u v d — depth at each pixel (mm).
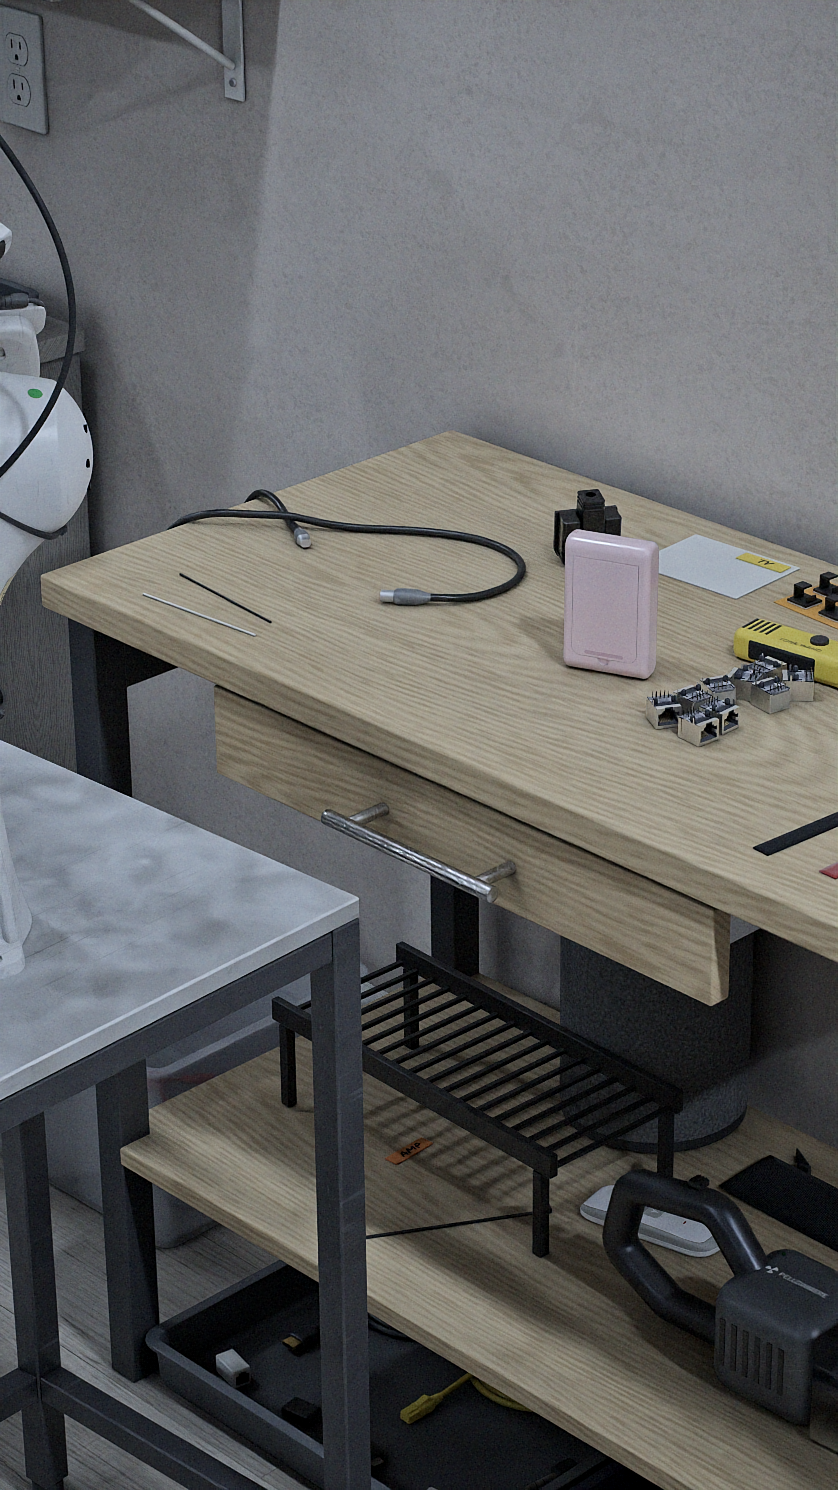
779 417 2775
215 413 3297
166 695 3495
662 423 2872
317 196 3096
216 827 3502
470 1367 2684
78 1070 2245
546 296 2924
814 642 2553
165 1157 2935
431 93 2949
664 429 2872
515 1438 2973
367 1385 2574
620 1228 2698
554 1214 2852
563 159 2860
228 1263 3218
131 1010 2266
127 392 3387
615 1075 2883
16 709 3472
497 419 3015
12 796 2546
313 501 2882
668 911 2343
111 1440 2797
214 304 3248
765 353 2765
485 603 2690
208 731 3462
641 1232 2813
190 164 3210
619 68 2784
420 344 3057
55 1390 2831
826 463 2754
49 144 3355
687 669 2576
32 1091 2219
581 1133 2805
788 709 2513
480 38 2887
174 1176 2909
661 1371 2658
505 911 3213
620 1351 2681
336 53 3020
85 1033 2241
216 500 3337
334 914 2387
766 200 2714
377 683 2560
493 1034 2948
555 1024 2932
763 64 2674
